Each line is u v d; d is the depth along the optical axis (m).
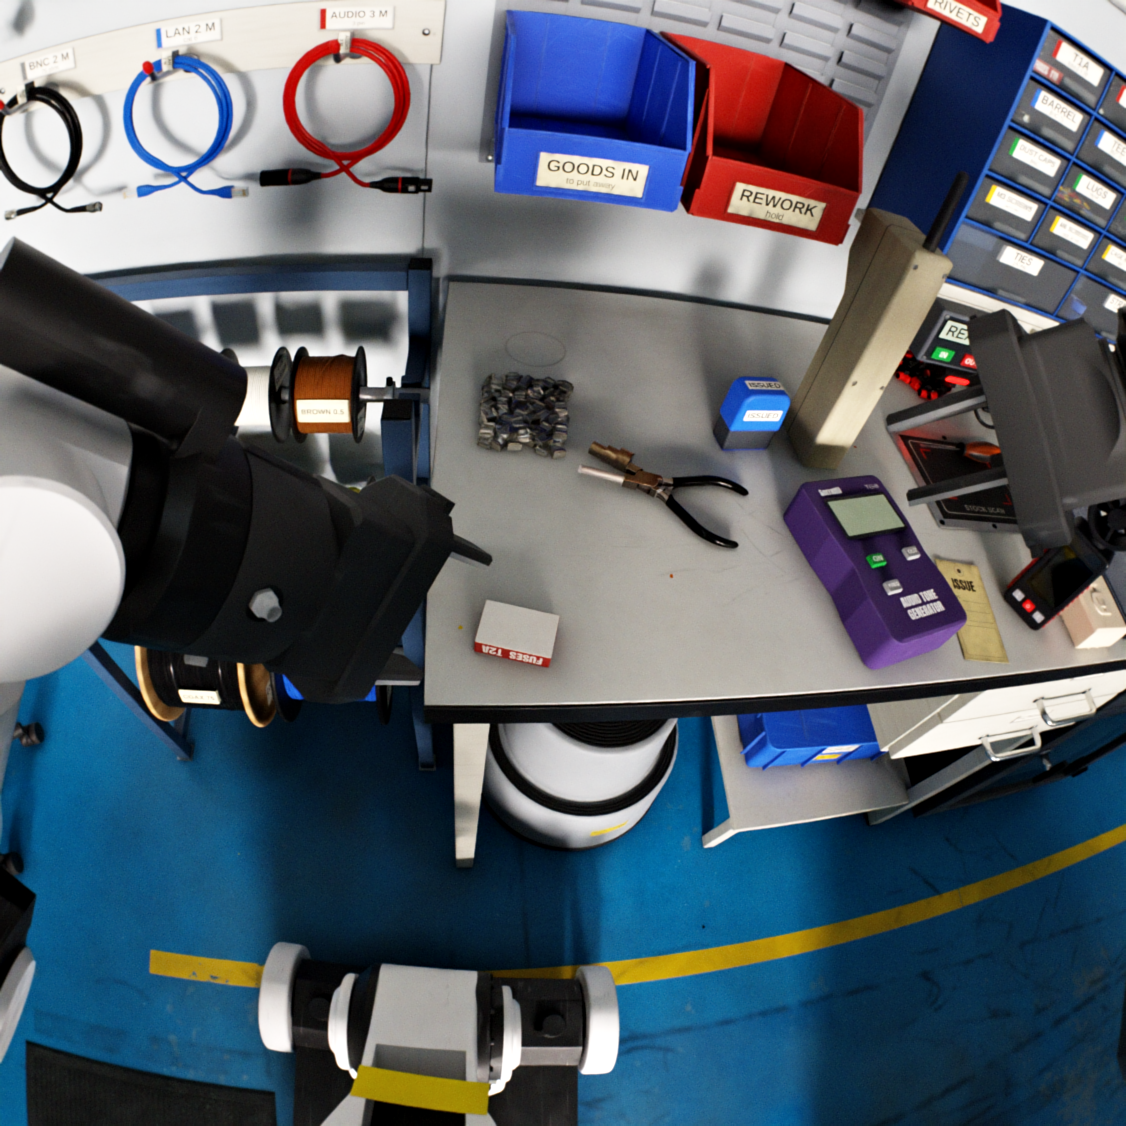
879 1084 0.964
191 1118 0.767
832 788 1.189
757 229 0.735
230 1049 0.874
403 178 0.585
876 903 1.215
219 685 1.010
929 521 0.616
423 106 0.579
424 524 0.296
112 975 0.895
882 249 0.468
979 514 0.635
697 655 0.480
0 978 0.176
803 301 0.829
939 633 0.473
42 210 0.566
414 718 1.059
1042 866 1.287
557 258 0.759
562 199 0.692
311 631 0.264
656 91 0.494
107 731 1.186
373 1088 0.409
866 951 1.147
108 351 0.149
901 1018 1.055
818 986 1.097
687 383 0.680
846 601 0.509
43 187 0.488
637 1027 1.025
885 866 1.269
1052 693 0.631
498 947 1.090
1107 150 0.441
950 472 0.670
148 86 0.487
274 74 0.517
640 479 0.561
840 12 0.491
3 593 0.121
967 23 0.369
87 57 0.425
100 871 1.010
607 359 0.684
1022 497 0.254
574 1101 0.805
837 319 0.548
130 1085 0.771
